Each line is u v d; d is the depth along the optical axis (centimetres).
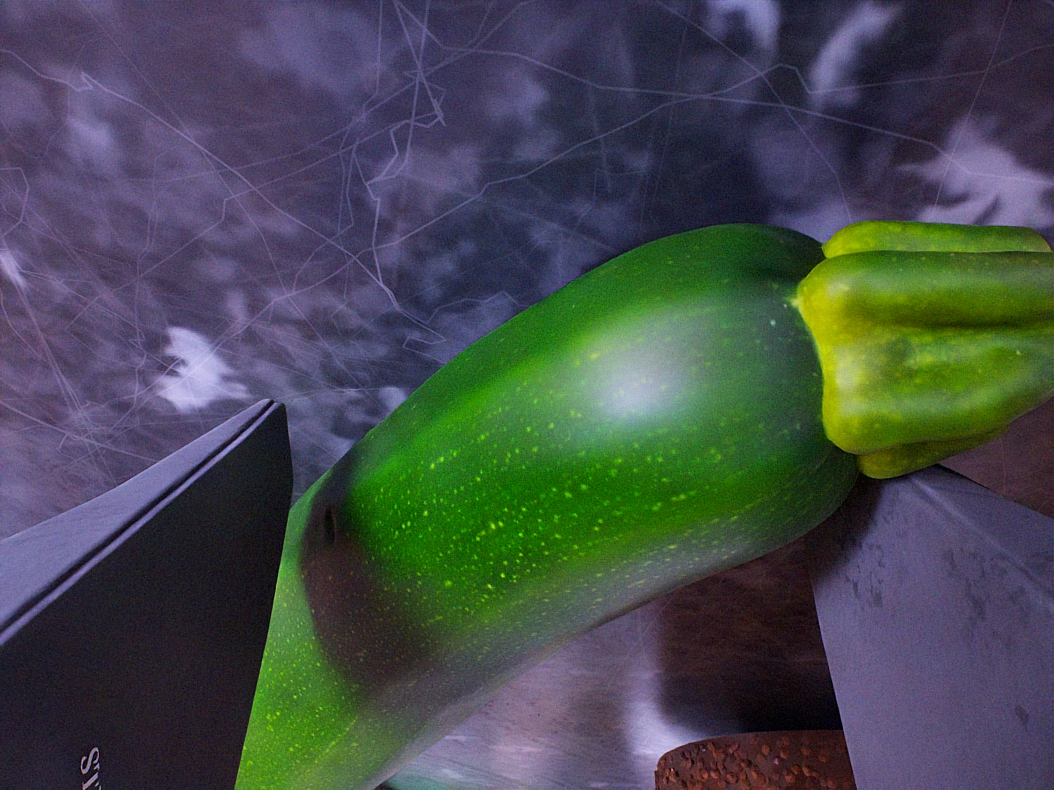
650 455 6.3
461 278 9.4
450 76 7.3
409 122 7.7
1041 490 12.2
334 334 10.4
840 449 6.5
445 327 10.1
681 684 21.1
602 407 6.5
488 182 8.2
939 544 6.4
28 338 10.9
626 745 26.8
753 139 7.6
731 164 7.8
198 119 7.8
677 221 8.4
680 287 6.4
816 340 6.1
